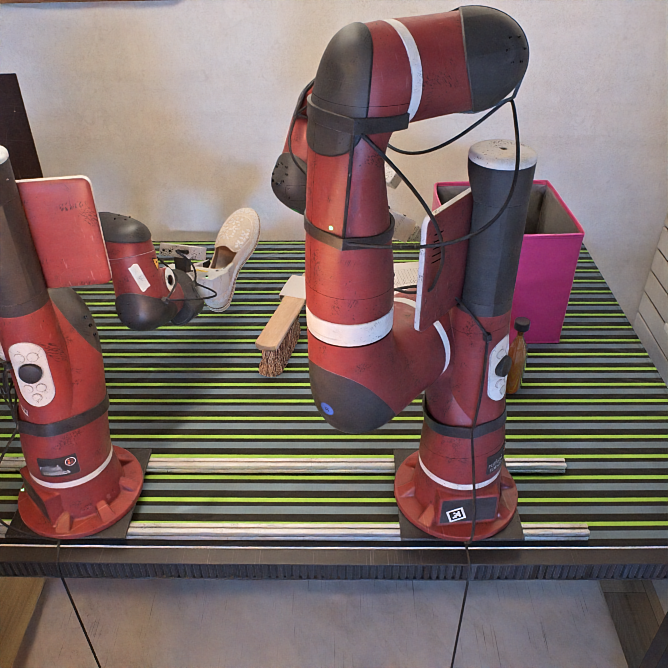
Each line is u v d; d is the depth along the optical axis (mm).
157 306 1201
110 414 1382
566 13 1662
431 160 1894
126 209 2004
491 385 981
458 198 826
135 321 1194
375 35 645
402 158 1893
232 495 1210
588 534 1114
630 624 1932
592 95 1778
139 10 1682
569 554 1106
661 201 1948
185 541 1131
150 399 1418
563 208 1514
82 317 1050
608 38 1693
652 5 1645
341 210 709
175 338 1590
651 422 1349
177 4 1672
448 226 814
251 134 1863
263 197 1972
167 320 1247
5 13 1691
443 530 1100
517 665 1604
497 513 1117
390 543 1125
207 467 1244
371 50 639
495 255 860
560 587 1771
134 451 1262
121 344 1573
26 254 897
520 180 803
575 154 1873
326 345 815
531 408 1386
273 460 1250
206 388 1445
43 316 950
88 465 1085
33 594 2027
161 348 1559
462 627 1684
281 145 1879
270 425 1353
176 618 1711
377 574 1118
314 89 685
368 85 643
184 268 1355
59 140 1884
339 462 1249
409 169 1911
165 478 1243
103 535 1110
